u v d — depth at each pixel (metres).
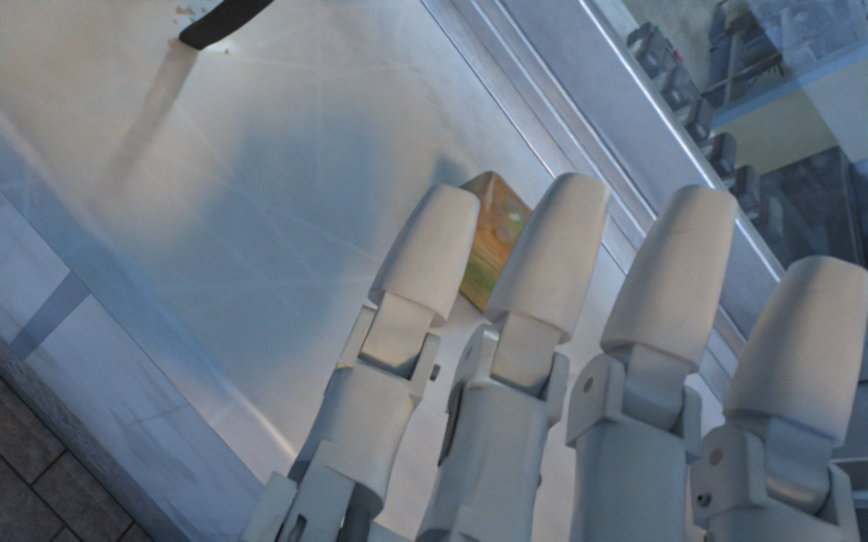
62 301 0.759
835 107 2.585
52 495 1.089
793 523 0.079
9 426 1.089
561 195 0.101
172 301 0.163
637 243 0.337
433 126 0.266
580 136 0.346
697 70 4.601
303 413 0.174
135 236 0.163
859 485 0.320
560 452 0.236
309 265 0.195
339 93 0.236
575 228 0.099
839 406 0.086
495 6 0.332
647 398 0.092
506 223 0.216
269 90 0.214
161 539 1.130
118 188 0.165
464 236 0.098
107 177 0.165
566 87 0.342
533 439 0.085
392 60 0.266
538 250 0.099
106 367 0.806
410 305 0.096
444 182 0.256
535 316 0.095
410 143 0.252
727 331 0.363
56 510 1.084
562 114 0.345
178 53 0.195
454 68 0.295
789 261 0.617
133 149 0.173
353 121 0.235
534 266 0.098
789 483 0.085
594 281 0.300
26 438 1.097
